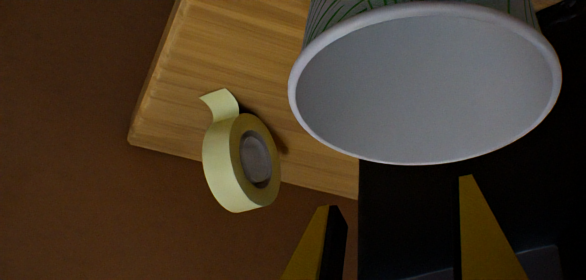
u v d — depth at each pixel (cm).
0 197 42.7
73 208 44.0
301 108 22.9
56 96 47.2
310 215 50.0
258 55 38.2
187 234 45.9
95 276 42.5
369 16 18.8
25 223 42.5
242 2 34.9
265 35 36.8
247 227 47.7
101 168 45.9
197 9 35.5
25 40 48.3
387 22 27.3
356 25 19.0
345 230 16.5
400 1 19.0
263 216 48.6
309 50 20.1
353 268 49.3
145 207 45.7
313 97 23.9
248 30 36.6
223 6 35.2
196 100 42.2
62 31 49.7
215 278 45.2
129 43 51.3
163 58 39.2
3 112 45.3
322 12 20.9
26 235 42.2
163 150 47.3
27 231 42.4
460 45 26.0
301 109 22.8
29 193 43.5
